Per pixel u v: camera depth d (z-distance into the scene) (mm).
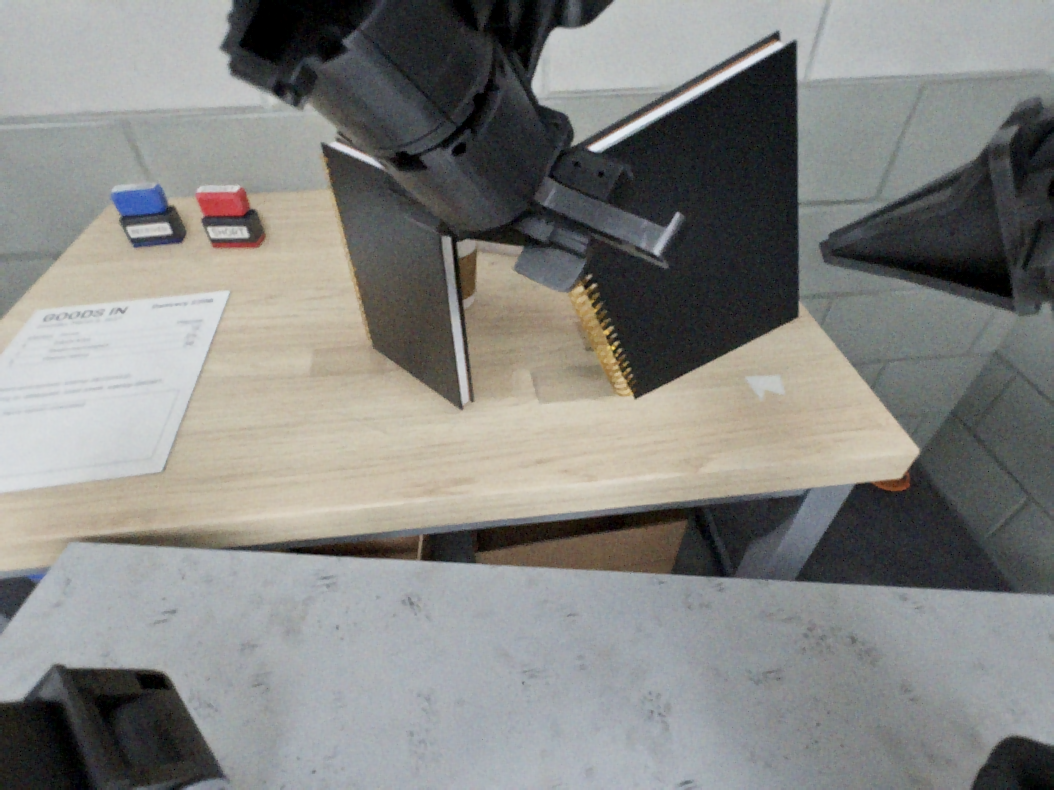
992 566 1176
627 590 400
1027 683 353
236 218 733
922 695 349
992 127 962
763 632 378
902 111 925
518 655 369
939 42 859
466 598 397
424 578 408
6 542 438
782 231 364
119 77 769
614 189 229
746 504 1293
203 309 655
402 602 396
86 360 591
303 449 502
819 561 1188
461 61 156
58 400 548
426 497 463
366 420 527
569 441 506
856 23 828
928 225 226
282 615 390
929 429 1535
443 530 539
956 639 373
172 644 376
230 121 822
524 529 1220
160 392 555
